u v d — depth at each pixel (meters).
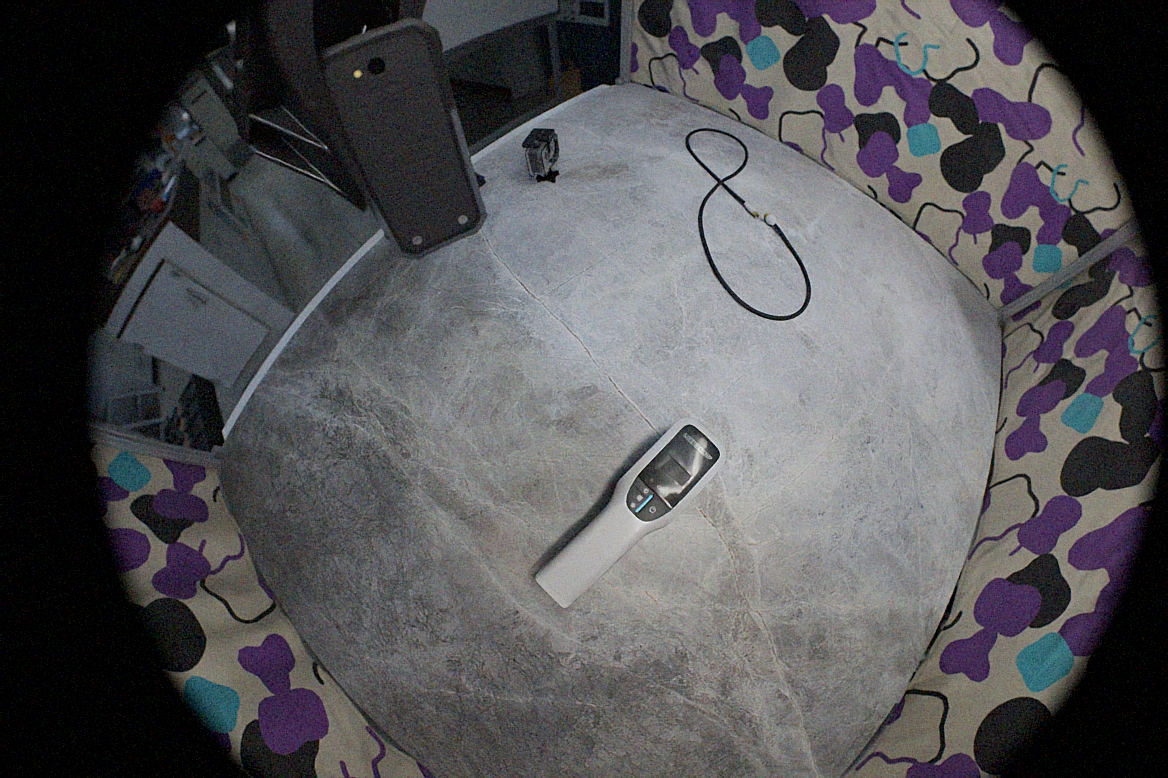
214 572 0.204
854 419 0.375
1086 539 0.140
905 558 0.316
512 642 0.286
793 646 0.287
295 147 0.091
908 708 0.227
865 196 0.527
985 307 0.460
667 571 0.318
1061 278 0.285
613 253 0.441
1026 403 0.327
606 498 0.341
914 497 0.342
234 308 0.920
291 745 0.122
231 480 0.311
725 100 0.561
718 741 0.248
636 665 0.283
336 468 0.334
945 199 0.409
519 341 0.395
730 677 0.277
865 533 0.329
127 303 0.403
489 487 0.340
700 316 0.412
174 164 0.624
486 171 0.502
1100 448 0.164
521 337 0.396
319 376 0.373
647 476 0.294
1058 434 0.240
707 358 0.394
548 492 0.341
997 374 0.409
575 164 0.507
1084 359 0.224
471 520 0.327
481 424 0.361
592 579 0.264
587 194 0.480
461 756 0.227
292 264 1.410
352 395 0.366
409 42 0.078
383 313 0.406
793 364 0.396
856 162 0.491
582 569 0.265
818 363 0.398
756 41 0.405
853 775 0.204
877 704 0.250
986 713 0.131
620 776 0.231
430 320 0.402
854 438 0.367
